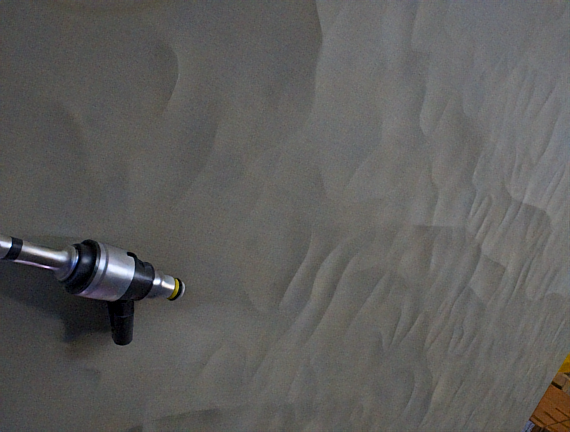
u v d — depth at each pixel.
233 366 0.211
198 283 0.179
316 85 0.173
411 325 0.297
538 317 0.441
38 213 0.134
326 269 0.222
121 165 0.142
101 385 0.172
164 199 0.156
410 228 0.250
